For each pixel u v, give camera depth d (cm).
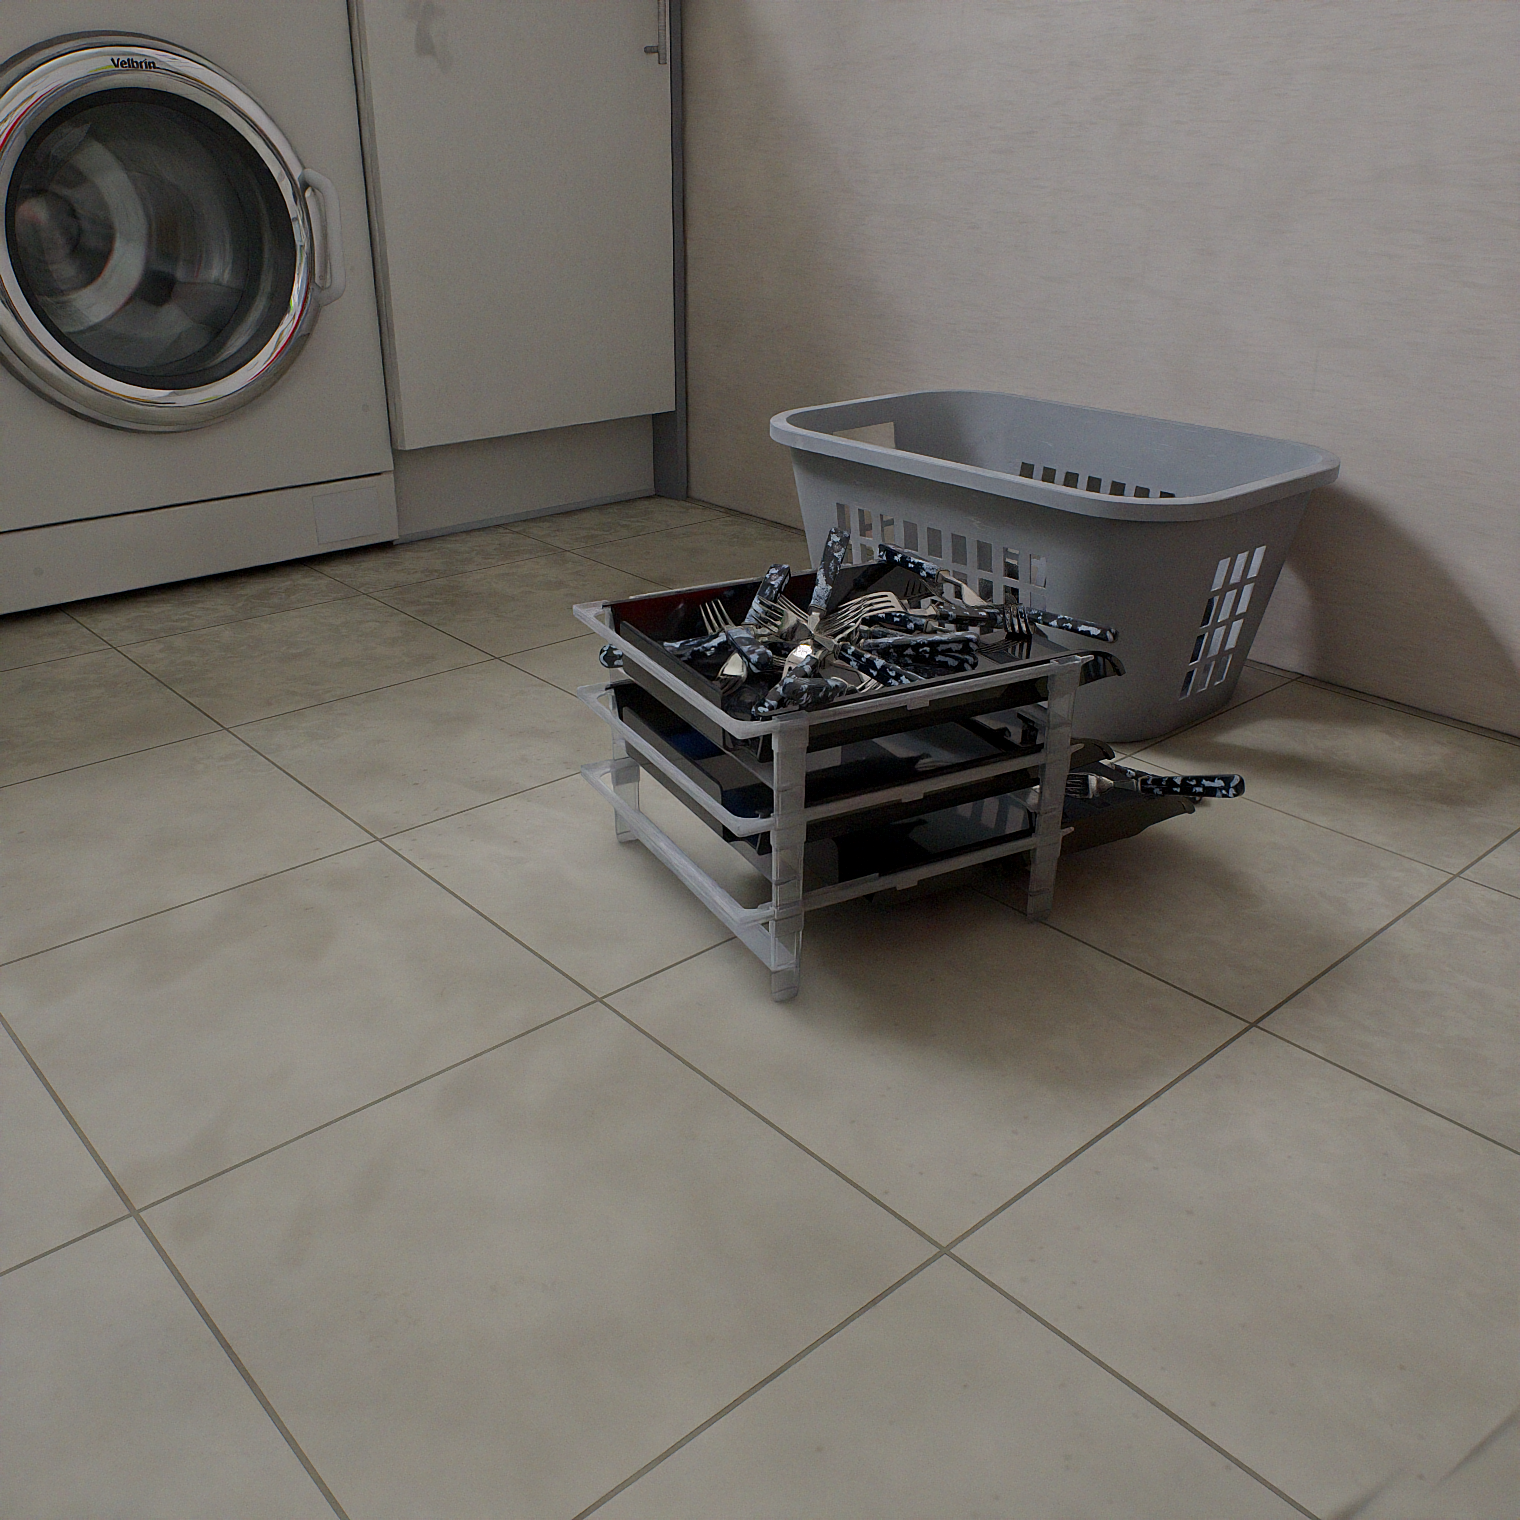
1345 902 114.2
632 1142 86.3
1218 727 147.9
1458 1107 90.2
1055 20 163.1
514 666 162.7
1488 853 122.3
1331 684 159.8
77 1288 75.1
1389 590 151.8
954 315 185.8
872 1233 79.4
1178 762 139.5
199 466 183.5
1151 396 167.1
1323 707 153.3
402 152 185.5
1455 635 147.8
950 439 180.8
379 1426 67.3
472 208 194.6
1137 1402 69.0
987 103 173.1
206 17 167.3
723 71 205.3
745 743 97.4
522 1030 97.0
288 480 192.3
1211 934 109.5
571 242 206.9
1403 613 151.3
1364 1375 70.6
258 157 172.7
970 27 171.9
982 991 101.9
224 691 154.7
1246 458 154.5
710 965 104.7
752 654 99.1
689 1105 89.7
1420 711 152.5
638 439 234.6
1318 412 152.3
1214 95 151.4
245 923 109.7
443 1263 77.0
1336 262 146.5
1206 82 151.7
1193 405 163.3
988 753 113.8
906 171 185.2
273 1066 93.0
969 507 141.4
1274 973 104.5
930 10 175.6
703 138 212.2
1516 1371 70.9
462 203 193.4
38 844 121.4
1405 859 121.2
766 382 216.4
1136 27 155.9
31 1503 63.4
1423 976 104.3
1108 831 114.0
